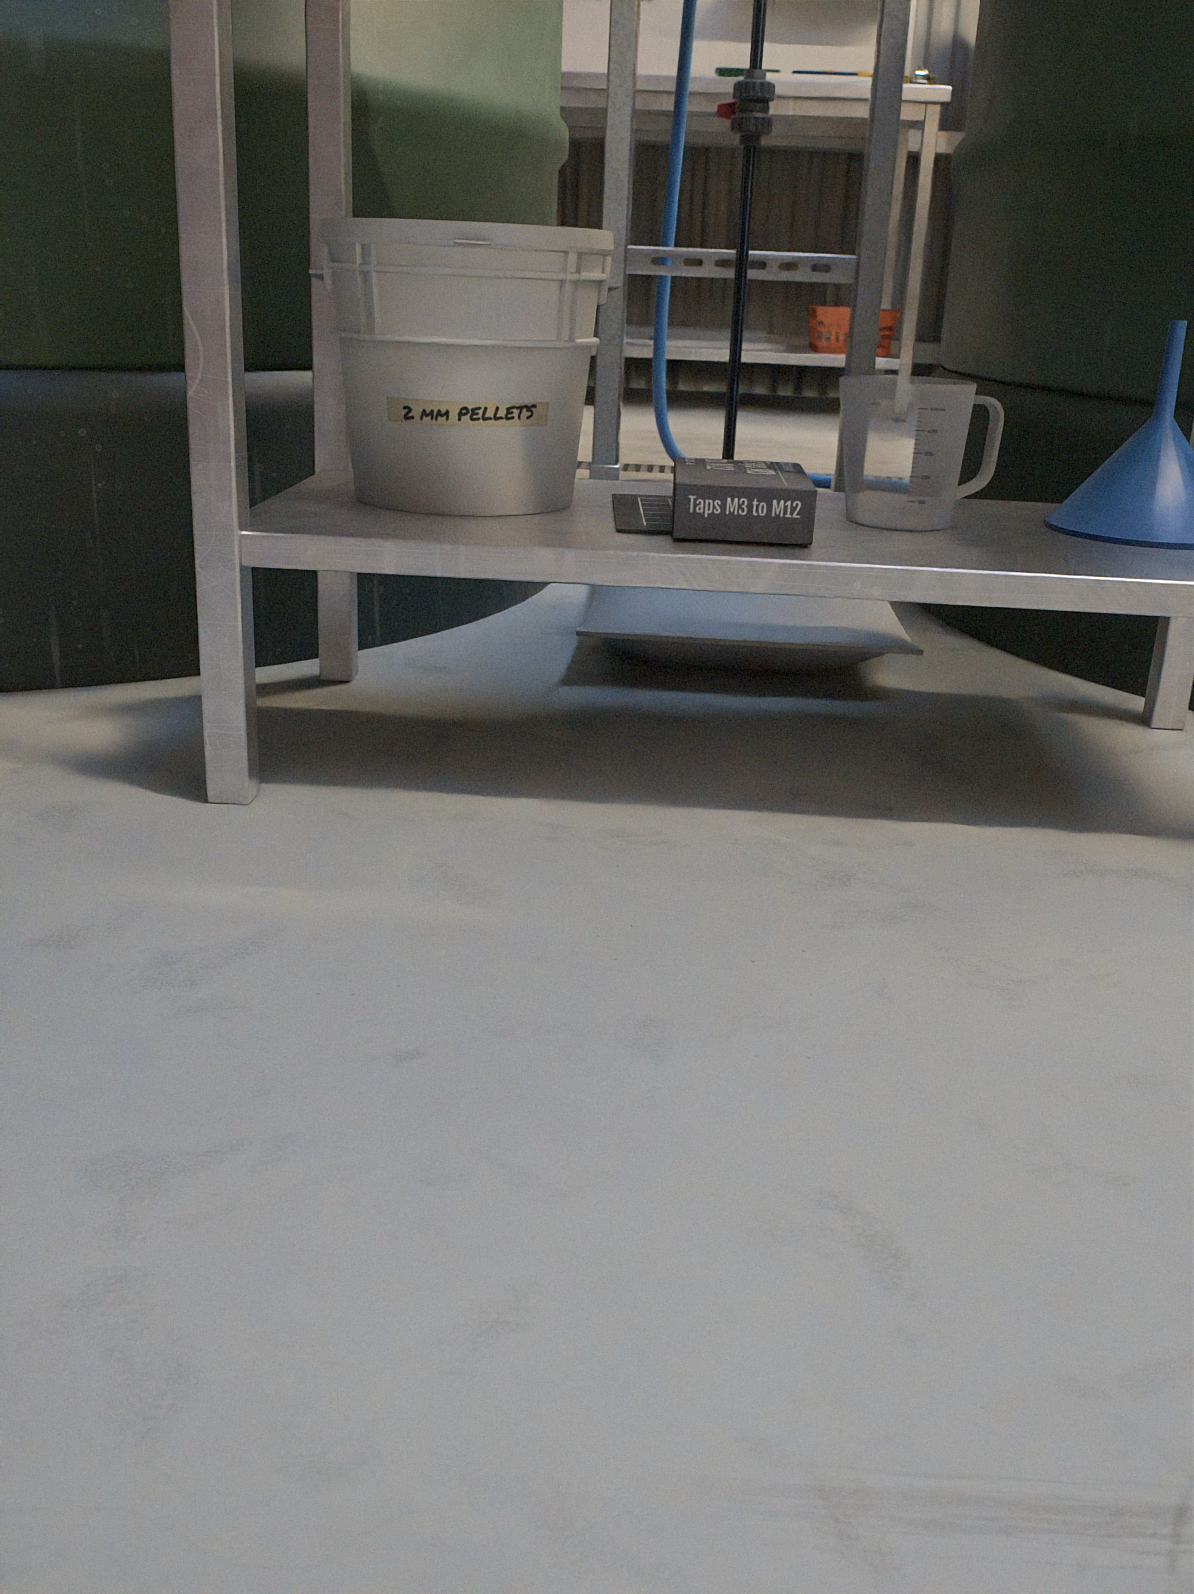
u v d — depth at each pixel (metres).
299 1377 0.524
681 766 1.196
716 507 1.025
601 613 1.432
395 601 1.530
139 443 1.300
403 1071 0.726
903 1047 0.770
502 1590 0.443
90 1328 0.543
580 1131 0.682
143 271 1.275
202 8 0.890
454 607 1.612
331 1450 0.492
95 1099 0.690
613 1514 0.472
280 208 1.333
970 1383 0.535
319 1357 0.534
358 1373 0.527
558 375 1.096
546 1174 0.649
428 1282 0.576
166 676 1.377
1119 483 1.131
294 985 0.807
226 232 0.935
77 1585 0.438
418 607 1.561
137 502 1.315
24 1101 0.686
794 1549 0.462
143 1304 0.557
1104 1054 0.772
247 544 1.010
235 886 0.931
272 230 1.334
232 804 1.070
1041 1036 0.788
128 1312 0.552
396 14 1.372
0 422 1.244
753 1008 0.805
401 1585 0.443
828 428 4.026
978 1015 0.808
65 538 1.294
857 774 1.196
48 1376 0.519
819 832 1.066
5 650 1.303
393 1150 0.661
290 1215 0.613
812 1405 0.521
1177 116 1.345
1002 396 1.623
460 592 1.617
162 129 1.248
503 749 1.219
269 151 1.310
